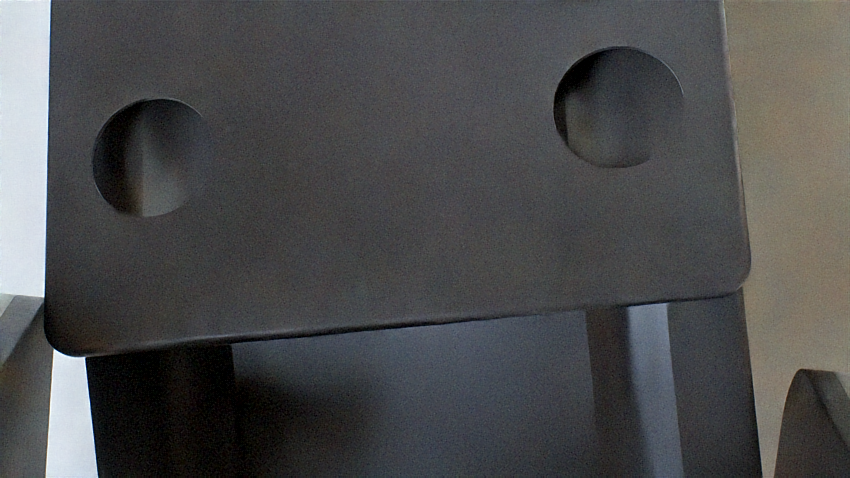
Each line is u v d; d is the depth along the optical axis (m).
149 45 0.118
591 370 0.114
